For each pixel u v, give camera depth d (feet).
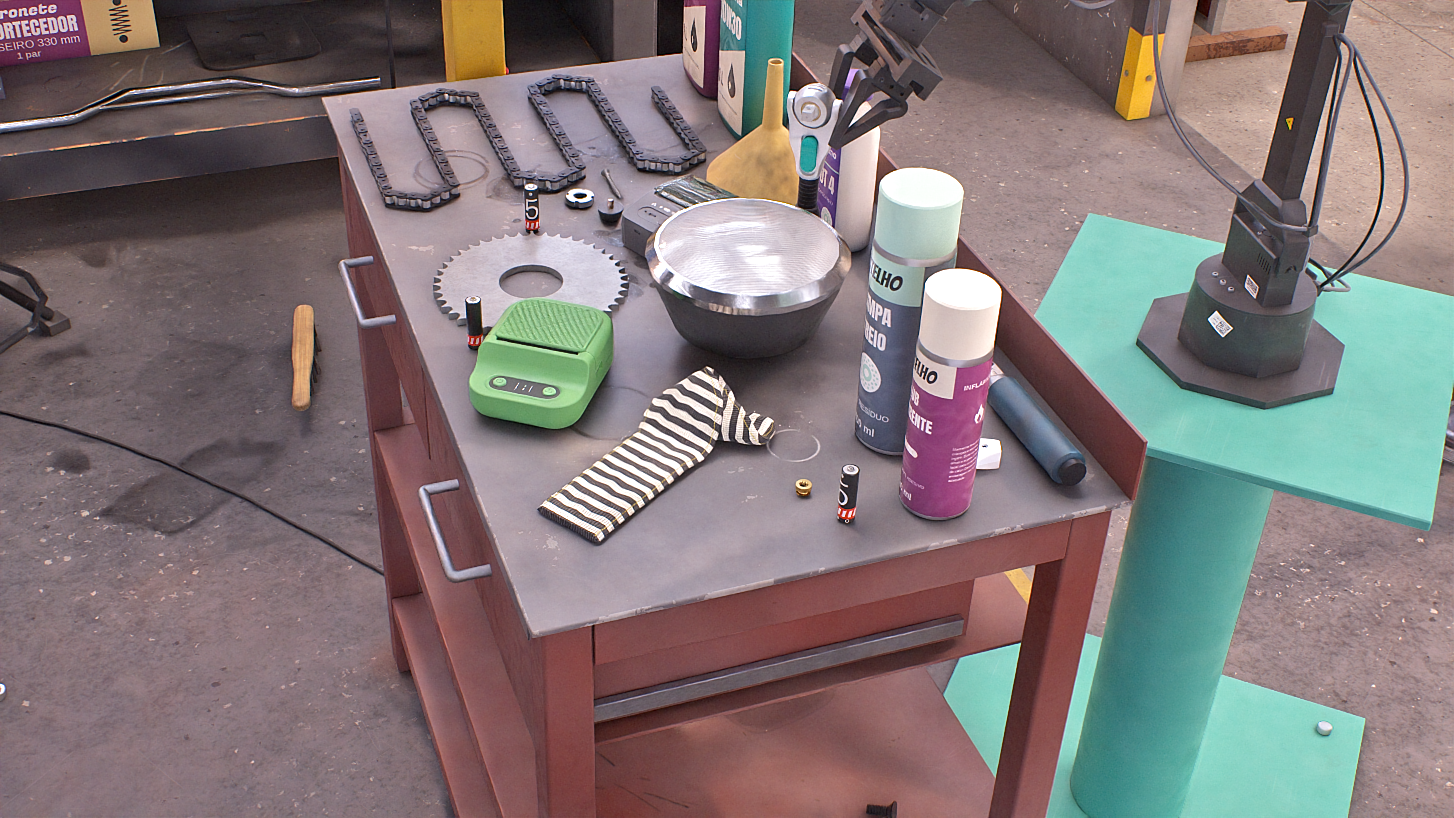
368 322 5.703
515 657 4.619
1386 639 8.239
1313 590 8.505
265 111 10.533
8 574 8.281
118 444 9.096
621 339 5.094
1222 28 13.978
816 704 5.872
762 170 5.699
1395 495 5.378
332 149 10.669
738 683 4.711
